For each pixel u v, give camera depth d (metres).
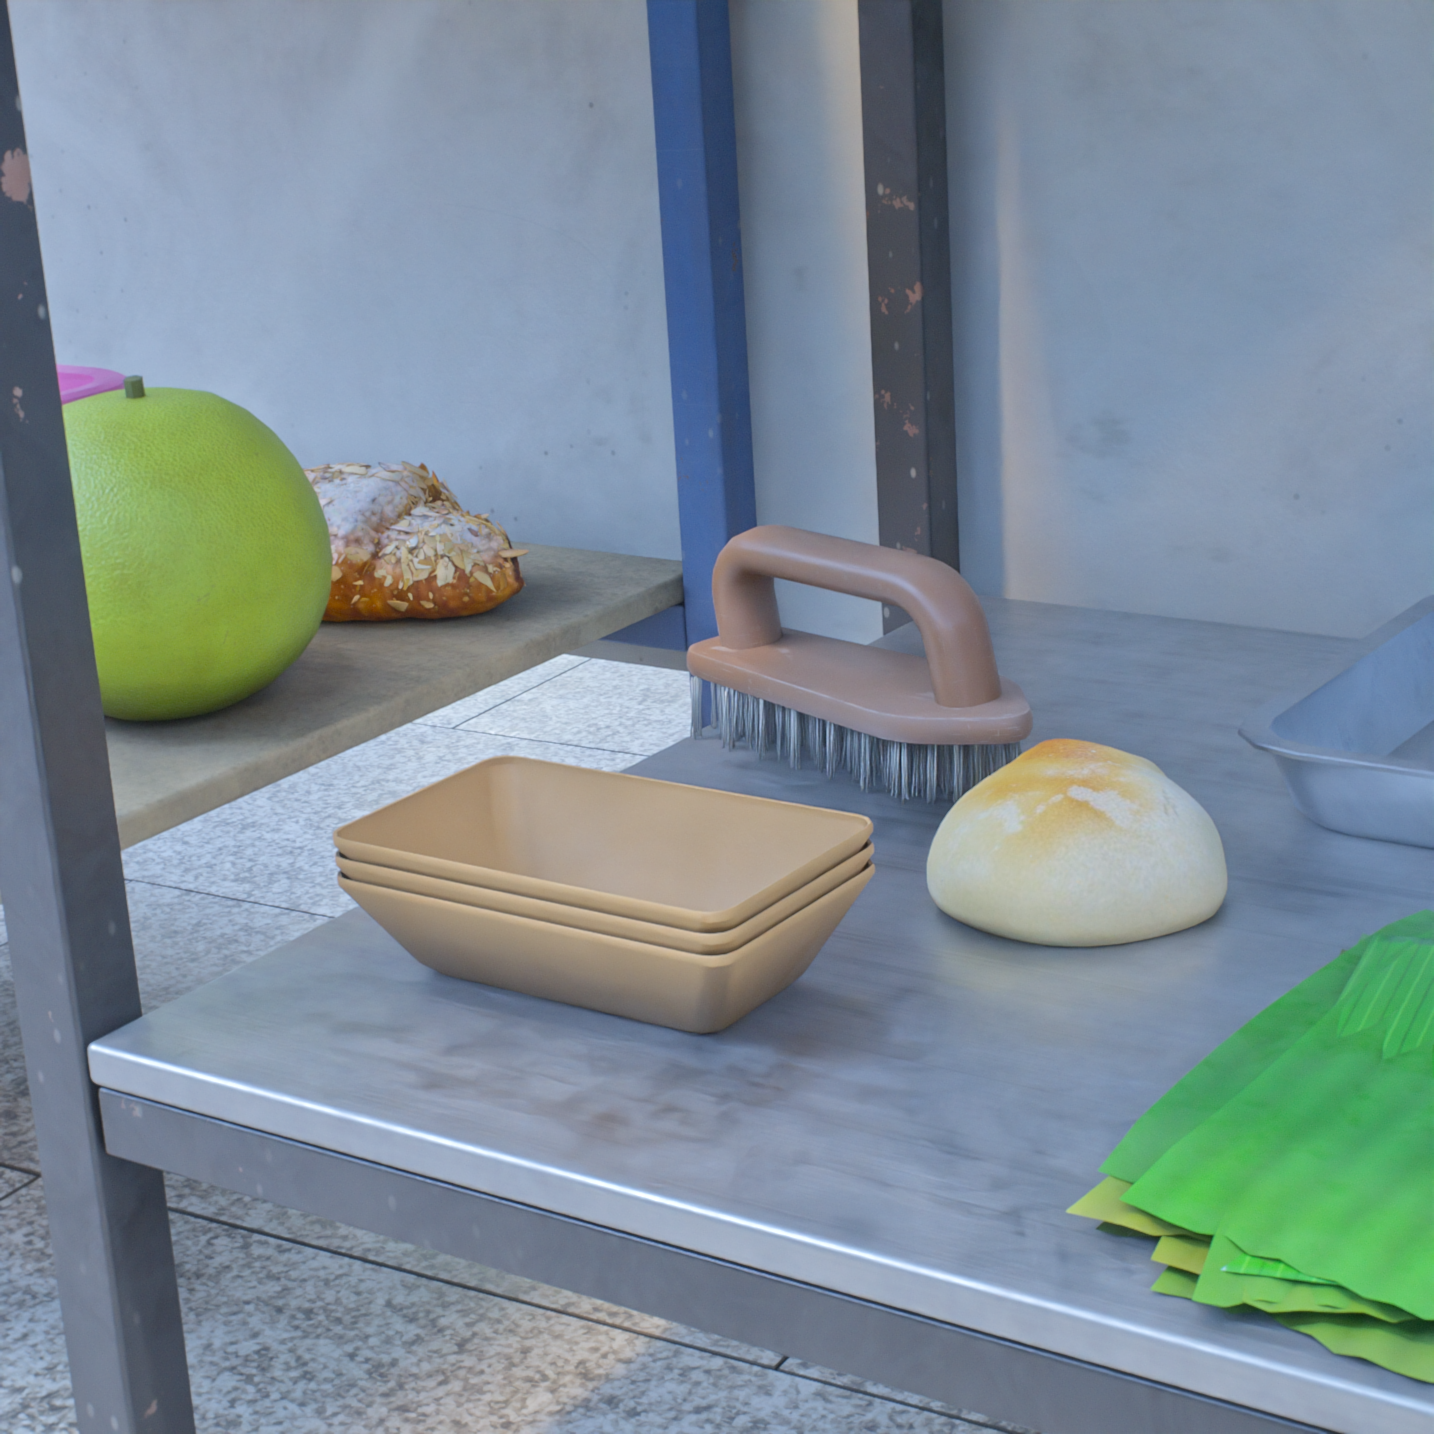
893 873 0.938
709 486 1.299
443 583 1.250
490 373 1.414
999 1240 0.694
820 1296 0.707
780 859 0.863
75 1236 0.872
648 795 0.894
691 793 0.885
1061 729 1.073
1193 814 0.891
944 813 0.991
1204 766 1.023
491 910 0.832
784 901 0.806
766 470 1.335
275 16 1.426
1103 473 1.233
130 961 0.856
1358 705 1.016
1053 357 1.231
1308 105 1.133
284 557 1.106
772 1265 0.710
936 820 0.985
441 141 1.389
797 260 1.291
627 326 1.357
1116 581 1.245
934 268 1.213
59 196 1.551
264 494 1.104
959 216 1.237
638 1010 0.826
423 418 1.447
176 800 1.062
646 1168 0.742
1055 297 1.222
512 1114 0.778
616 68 1.317
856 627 1.332
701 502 1.305
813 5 1.248
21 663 0.808
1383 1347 0.634
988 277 1.238
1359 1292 0.643
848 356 1.291
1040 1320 0.667
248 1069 0.817
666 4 1.237
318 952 0.900
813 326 1.297
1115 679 1.130
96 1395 0.889
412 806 0.893
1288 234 1.153
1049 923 0.864
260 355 1.500
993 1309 0.674
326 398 1.482
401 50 1.386
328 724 1.133
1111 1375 0.663
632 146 1.325
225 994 0.872
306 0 1.411
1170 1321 0.653
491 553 1.268
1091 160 1.194
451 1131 0.770
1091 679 1.132
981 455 1.266
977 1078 0.783
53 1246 0.879
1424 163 1.113
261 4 1.429
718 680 1.067
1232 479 1.199
